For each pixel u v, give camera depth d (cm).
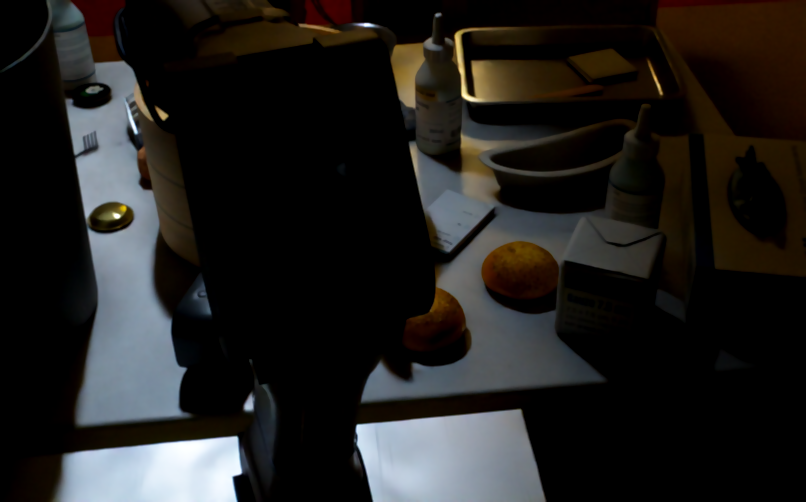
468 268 104.4
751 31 330.5
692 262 96.1
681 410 133.2
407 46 145.1
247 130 41.0
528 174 111.4
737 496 122.6
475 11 294.4
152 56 61.7
